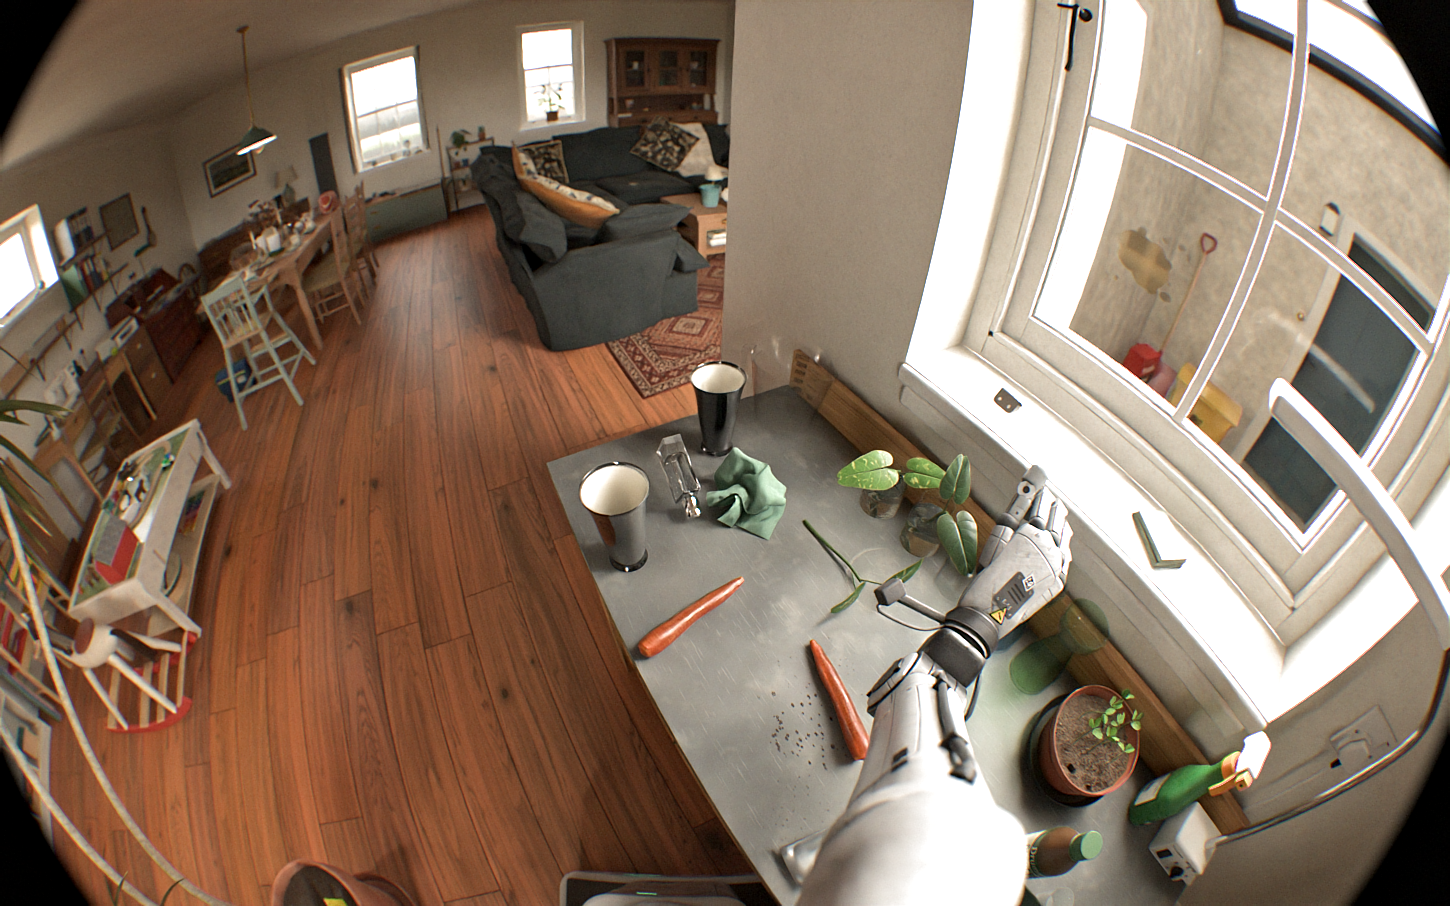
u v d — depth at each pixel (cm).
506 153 382.5
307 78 309.5
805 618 61.8
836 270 81.2
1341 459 12.7
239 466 185.7
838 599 64.0
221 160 293.2
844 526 73.6
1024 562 40.6
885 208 65.9
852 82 59.5
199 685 95.2
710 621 61.2
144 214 202.5
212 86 201.6
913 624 60.7
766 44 70.6
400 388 239.8
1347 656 15.0
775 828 41.3
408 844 84.1
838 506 76.5
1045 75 44.2
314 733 101.1
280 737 95.4
